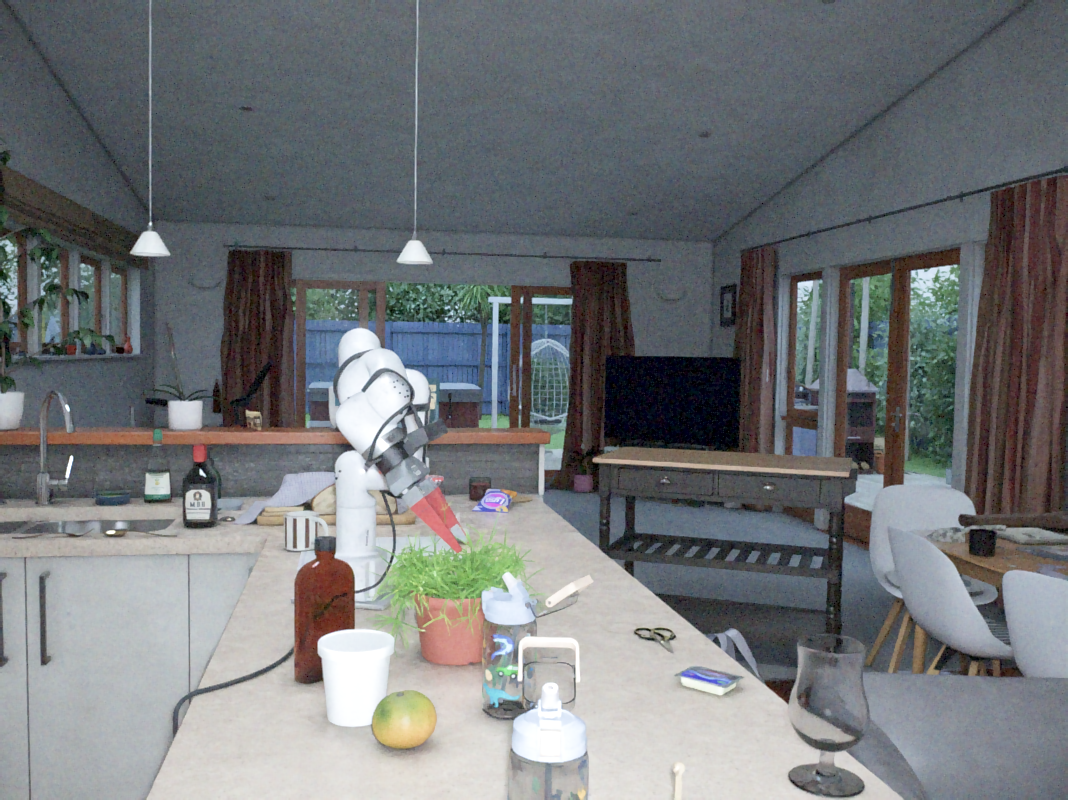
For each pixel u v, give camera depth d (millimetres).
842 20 5377
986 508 5280
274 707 1294
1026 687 1937
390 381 1510
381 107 6452
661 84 6167
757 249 8447
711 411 8784
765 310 8280
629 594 1936
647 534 4772
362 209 8607
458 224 9102
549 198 8387
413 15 5261
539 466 3253
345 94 6241
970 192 5538
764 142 7170
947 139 5915
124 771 2446
